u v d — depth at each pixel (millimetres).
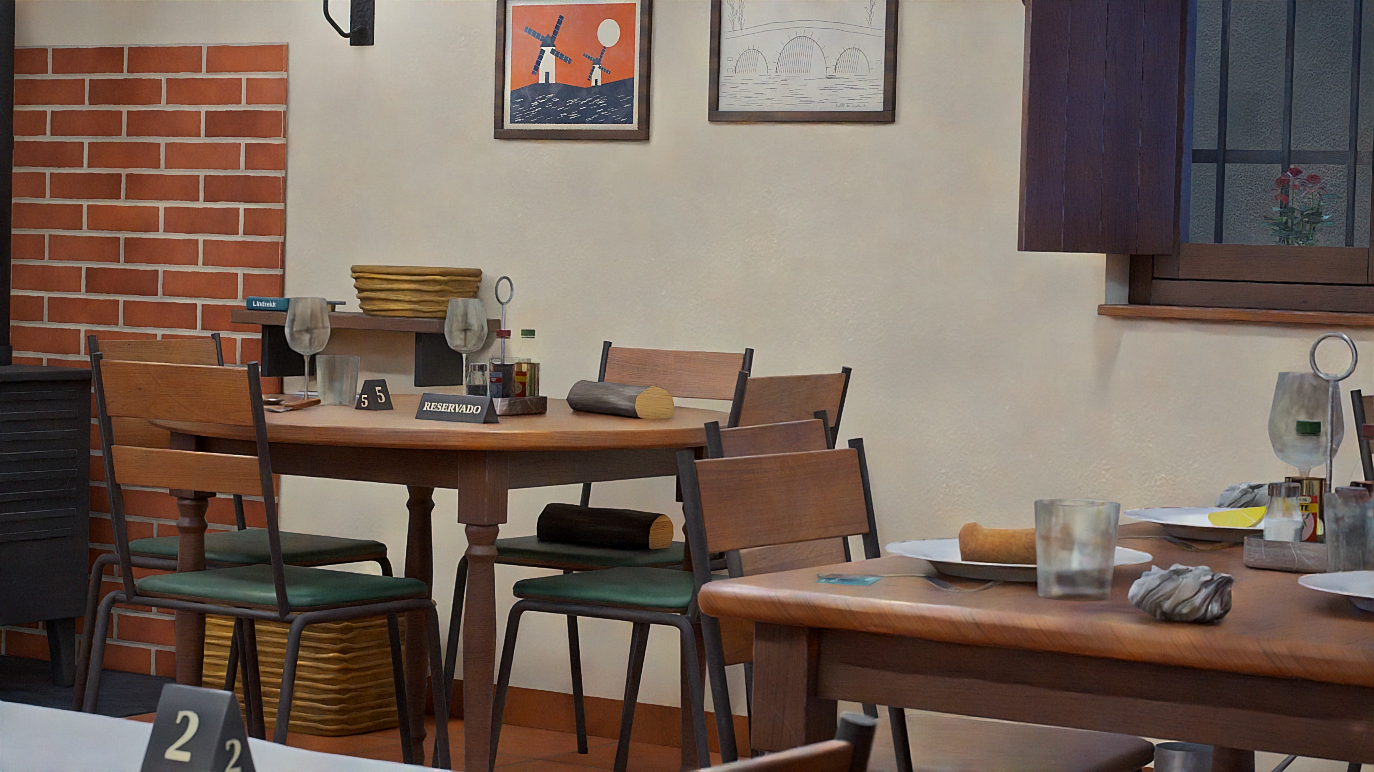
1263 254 6032
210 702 1873
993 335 6248
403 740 6144
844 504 3500
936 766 3678
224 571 5510
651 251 6698
